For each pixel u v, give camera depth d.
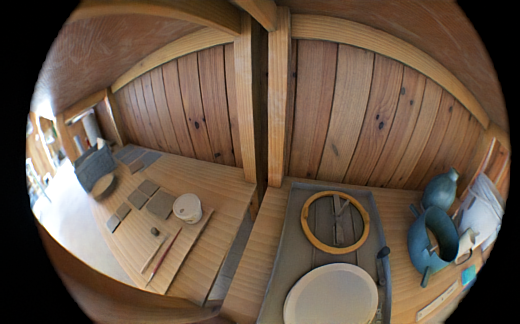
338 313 0.123
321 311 0.138
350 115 0.362
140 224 0.279
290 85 0.365
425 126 0.273
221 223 0.347
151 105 0.533
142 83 0.470
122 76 0.423
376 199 0.394
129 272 0.146
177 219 0.327
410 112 0.280
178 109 0.505
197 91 0.441
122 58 0.222
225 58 0.356
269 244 0.301
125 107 0.607
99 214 0.244
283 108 0.321
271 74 0.282
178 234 0.287
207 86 0.422
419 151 0.326
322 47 0.281
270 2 0.146
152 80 0.450
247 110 0.346
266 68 0.353
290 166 0.521
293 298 0.170
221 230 0.329
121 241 0.204
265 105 0.418
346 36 0.218
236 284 0.209
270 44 0.243
